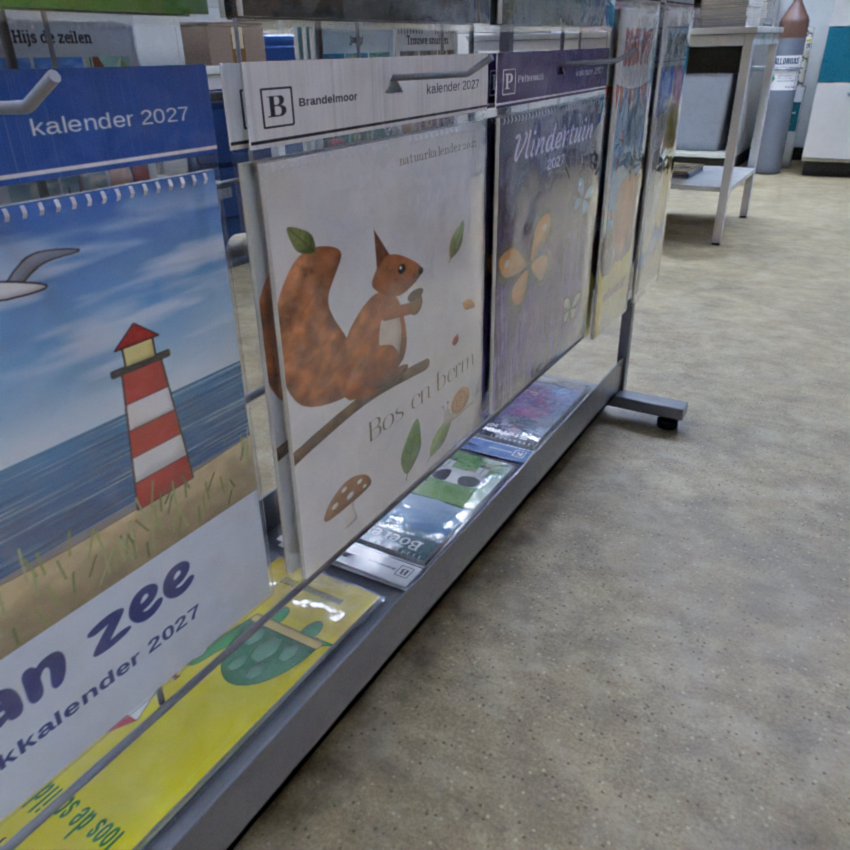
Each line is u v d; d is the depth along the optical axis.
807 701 0.856
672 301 2.176
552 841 0.710
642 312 2.092
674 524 1.170
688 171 2.864
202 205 0.423
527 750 0.801
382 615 0.815
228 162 2.485
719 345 1.855
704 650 0.928
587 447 1.397
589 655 0.923
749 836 0.714
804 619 0.976
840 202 3.420
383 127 0.540
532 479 1.147
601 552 1.108
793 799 0.747
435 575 0.907
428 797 0.753
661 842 0.709
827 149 3.950
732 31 2.474
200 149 0.417
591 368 1.738
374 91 0.522
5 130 0.326
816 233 2.894
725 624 0.969
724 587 1.034
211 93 0.446
